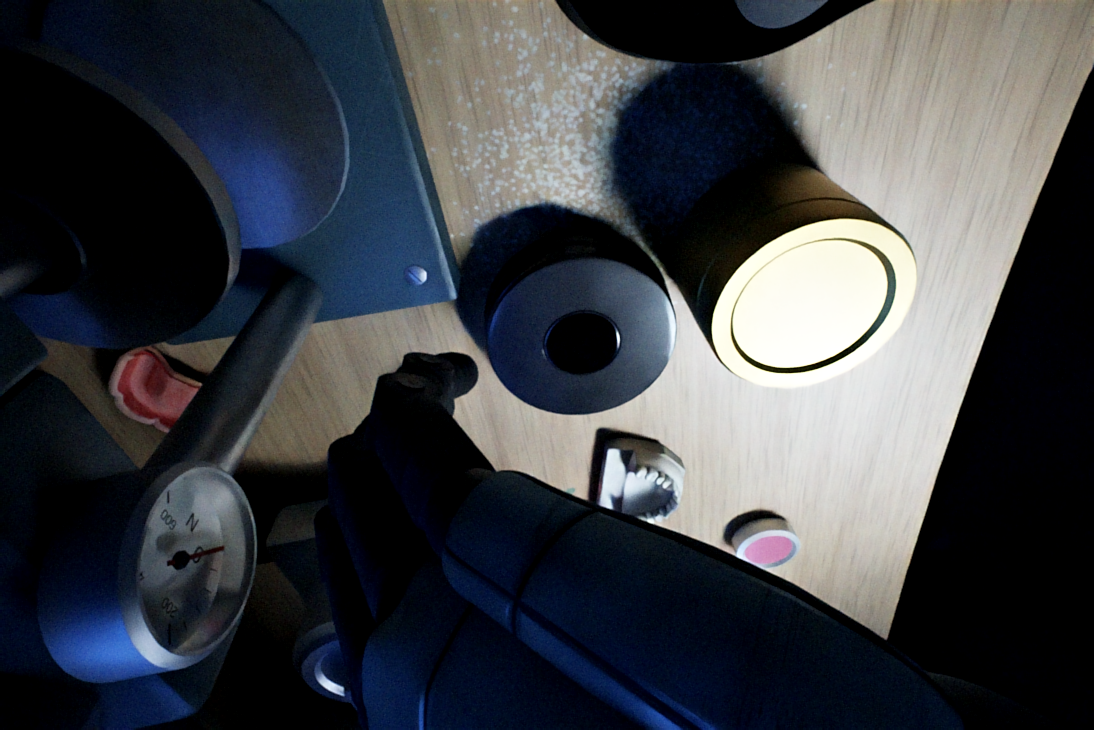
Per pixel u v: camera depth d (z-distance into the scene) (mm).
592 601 72
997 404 1528
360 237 303
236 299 320
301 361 380
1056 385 1500
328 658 400
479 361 387
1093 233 1263
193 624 149
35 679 144
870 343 297
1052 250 1280
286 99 259
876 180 330
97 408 393
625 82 292
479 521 81
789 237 261
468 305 361
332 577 128
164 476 136
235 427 223
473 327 371
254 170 276
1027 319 1380
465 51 281
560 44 282
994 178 334
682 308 371
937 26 289
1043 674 1771
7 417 123
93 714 150
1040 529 1829
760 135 312
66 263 167
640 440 435
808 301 284
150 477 136
